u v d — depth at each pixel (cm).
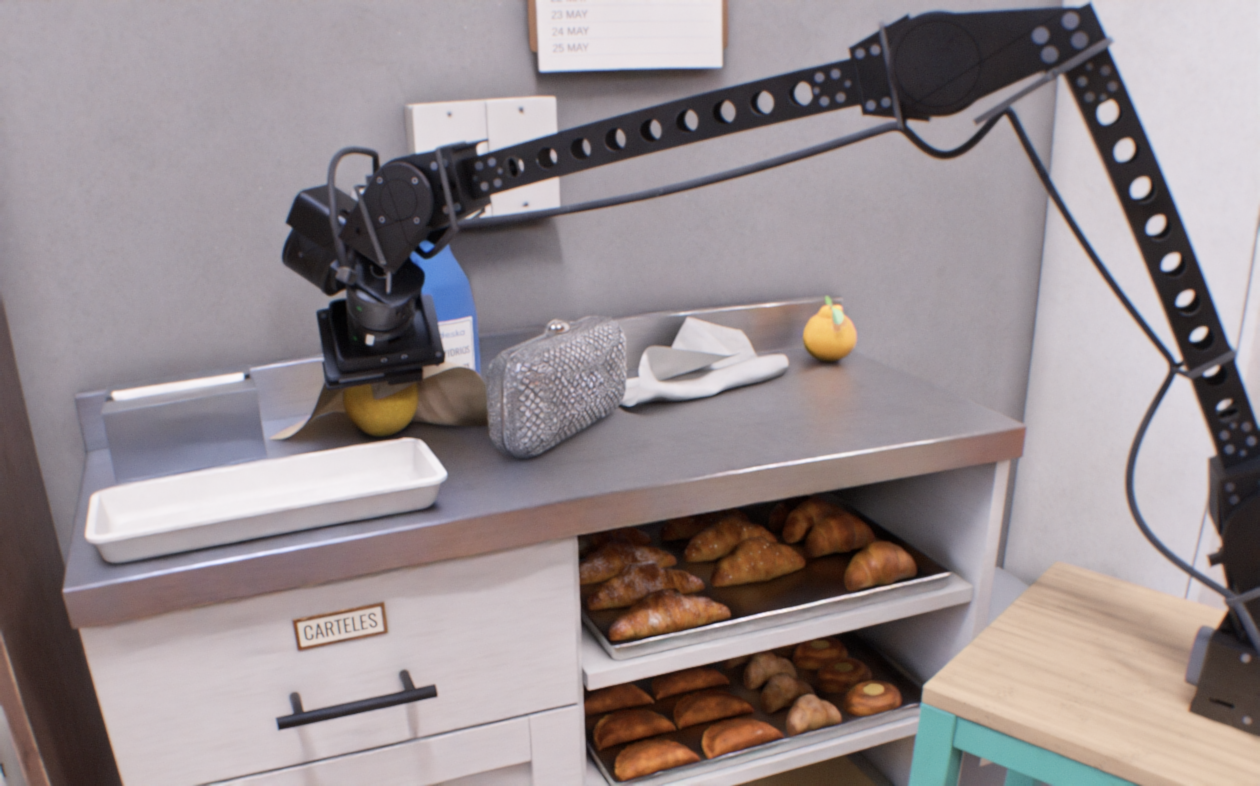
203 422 98.7
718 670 130.9
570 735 102.8
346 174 106.5
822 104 67.7
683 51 109.8
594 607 111.4
